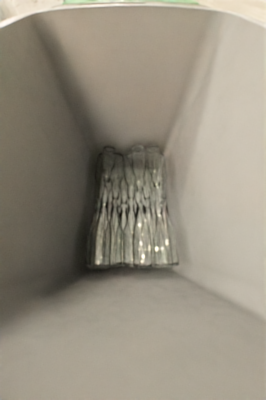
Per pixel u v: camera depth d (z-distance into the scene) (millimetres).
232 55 203
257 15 206
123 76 320
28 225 214
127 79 327
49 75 260
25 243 205
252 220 185
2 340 101
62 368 82
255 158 180
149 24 226
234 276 211
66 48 259
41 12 198
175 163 499
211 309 169
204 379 73
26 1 951
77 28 229
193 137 363
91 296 224
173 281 307
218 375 74
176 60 285
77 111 396
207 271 287
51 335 118
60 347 103
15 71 175
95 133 490
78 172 424
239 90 199
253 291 170
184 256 408
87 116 424
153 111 412
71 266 354
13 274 177
